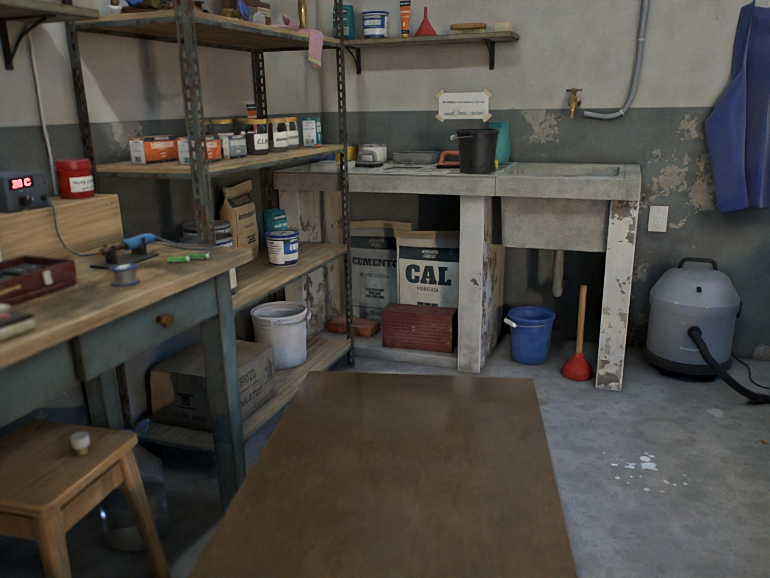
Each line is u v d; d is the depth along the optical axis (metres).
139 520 1.522
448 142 3.110
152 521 1.548
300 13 2.384
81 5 1.817
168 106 2.194
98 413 1.897
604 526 1.785
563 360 2.923
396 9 3.025
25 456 1.392
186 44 1.652
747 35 2.542
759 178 2.585
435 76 3.047
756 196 2.599
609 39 2.751
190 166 1.750
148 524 1.533
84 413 1.950
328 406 1.545
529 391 1.604
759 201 2.600
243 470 1.811
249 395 2.159
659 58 2.705
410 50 3.055
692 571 1.610
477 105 3.014
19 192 1.516
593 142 2.883
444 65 3.019
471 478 1.239
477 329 2.744
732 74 2.619
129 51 2.004
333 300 3.325
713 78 2.657
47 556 1.254
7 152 1.635
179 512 1.882
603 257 3.005
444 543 1.059
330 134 3.311
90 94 1.873
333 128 3.296
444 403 1.549
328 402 1.565
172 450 2.221
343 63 2.536
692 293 2.572
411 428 1.433
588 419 2.381
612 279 2.492
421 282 3.029
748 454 2.129
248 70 2.632
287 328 2.537
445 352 2.901
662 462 2.092
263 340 2.559
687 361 2.632
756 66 2.562
